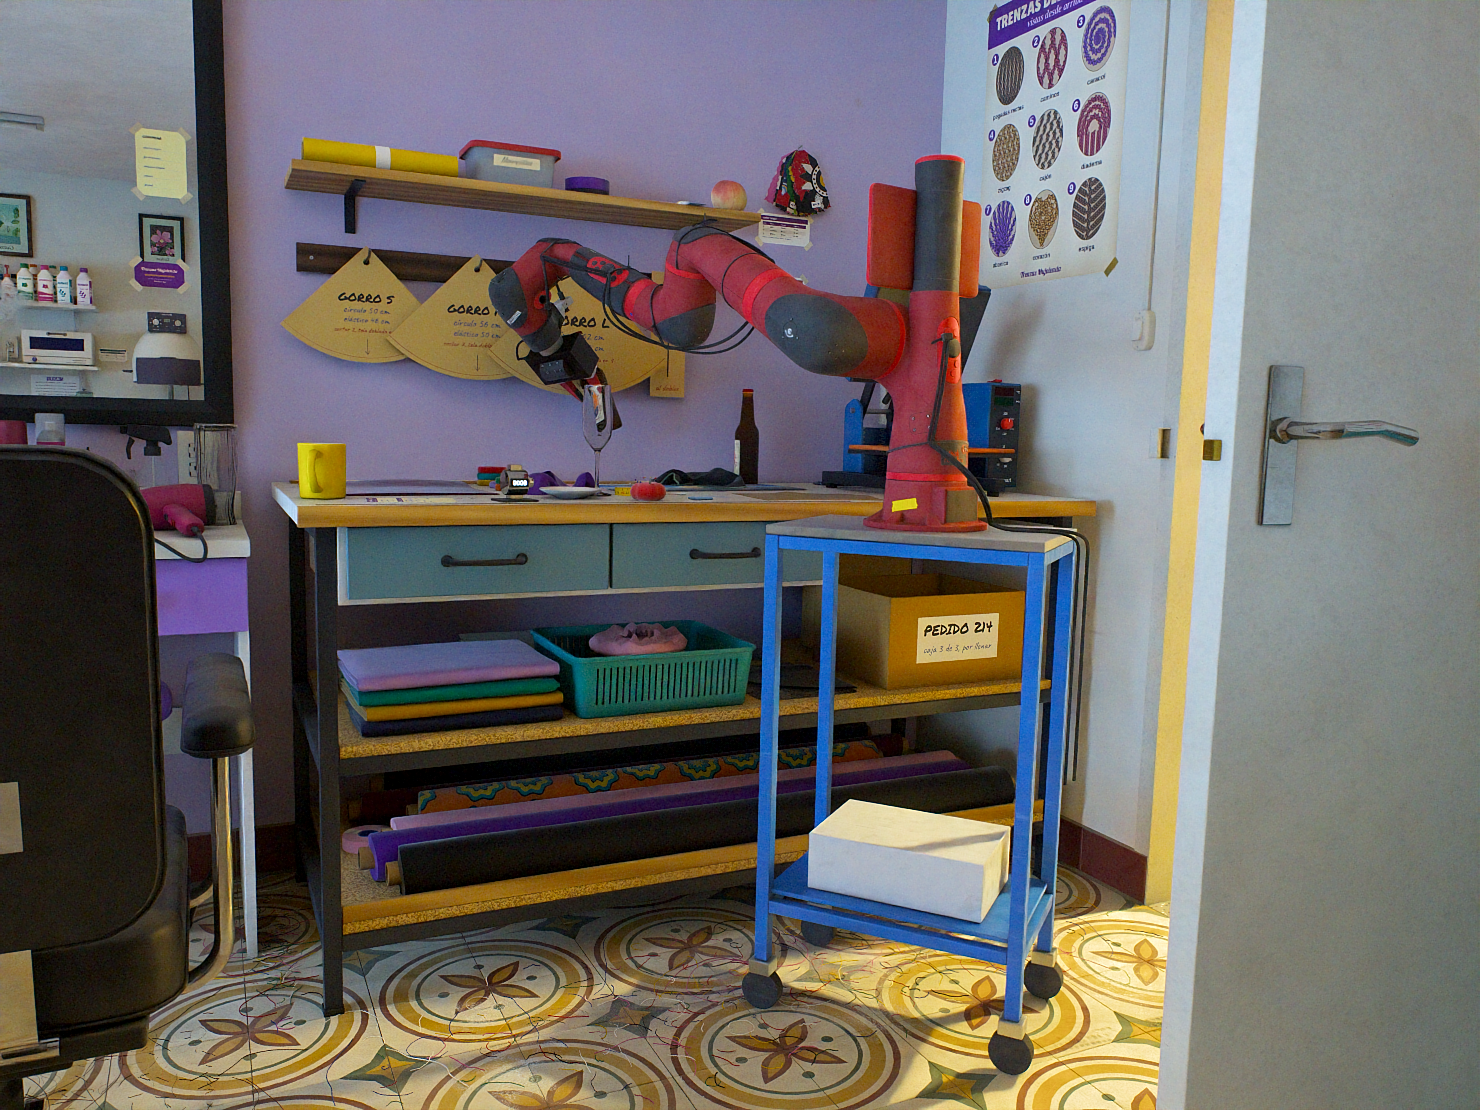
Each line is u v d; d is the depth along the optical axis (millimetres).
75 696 979
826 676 2168
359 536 1837
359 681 1929
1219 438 1051
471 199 2448
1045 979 2040
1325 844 1160
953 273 1849
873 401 3072
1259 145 1008
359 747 1904
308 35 2370
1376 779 1184
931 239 1837
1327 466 1095
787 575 2190
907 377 1886
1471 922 1288
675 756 2782
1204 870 1085
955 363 1858
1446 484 1178
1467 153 1132
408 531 1869
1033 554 1706
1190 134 2300
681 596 2890
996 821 2529
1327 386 1082
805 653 2786
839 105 2925
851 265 2994
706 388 2854
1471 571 1213
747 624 2982
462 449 2607
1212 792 1078
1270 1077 1164
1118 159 2482
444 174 2339
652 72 2700
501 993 2023
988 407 2656
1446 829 1247
